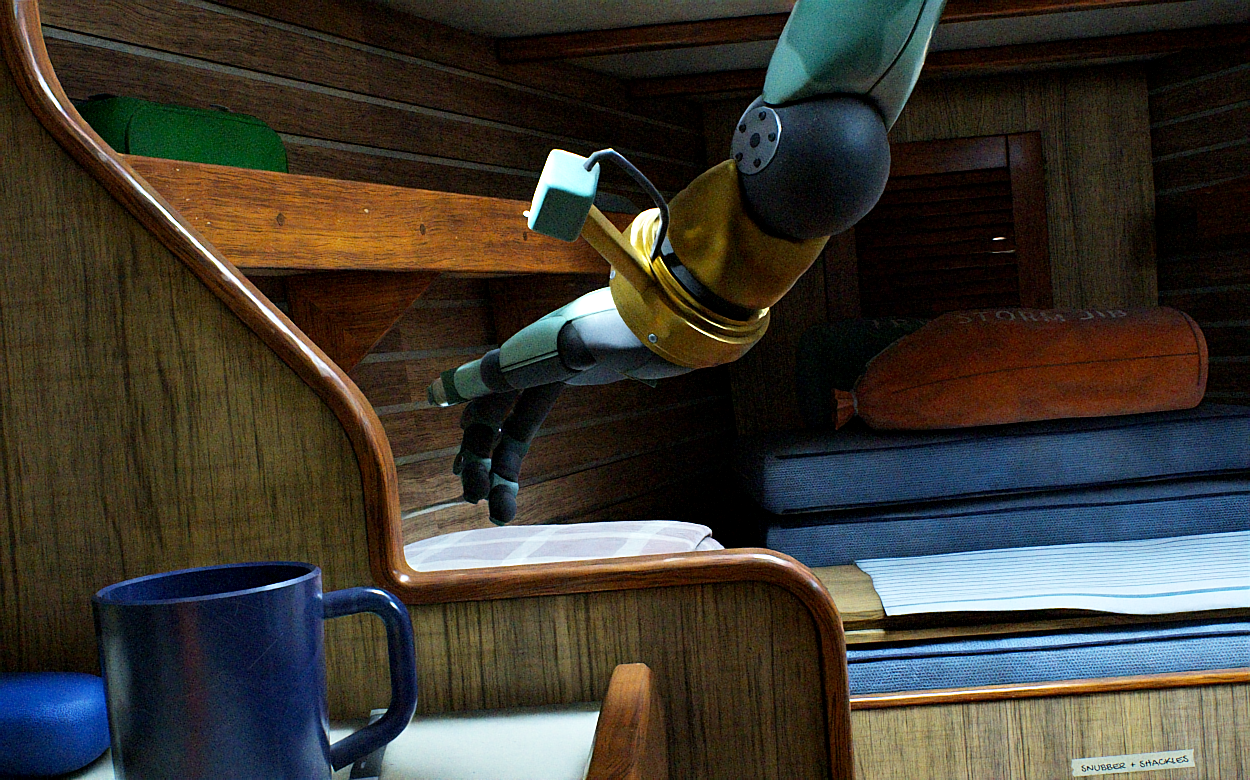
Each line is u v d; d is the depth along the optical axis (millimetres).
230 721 488
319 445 666
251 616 491
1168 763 1596
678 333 529
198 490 670
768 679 660
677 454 2412
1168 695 1594
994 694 1600
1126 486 2060
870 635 1652
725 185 505
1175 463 2035
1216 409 2067
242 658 490
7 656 677
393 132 1734
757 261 518
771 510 2034
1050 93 2607
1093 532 2014
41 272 670
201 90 1420
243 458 668
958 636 1670
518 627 665
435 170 1815
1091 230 2612
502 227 1516
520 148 2022
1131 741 1597
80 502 673
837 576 1885
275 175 1167
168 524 671
